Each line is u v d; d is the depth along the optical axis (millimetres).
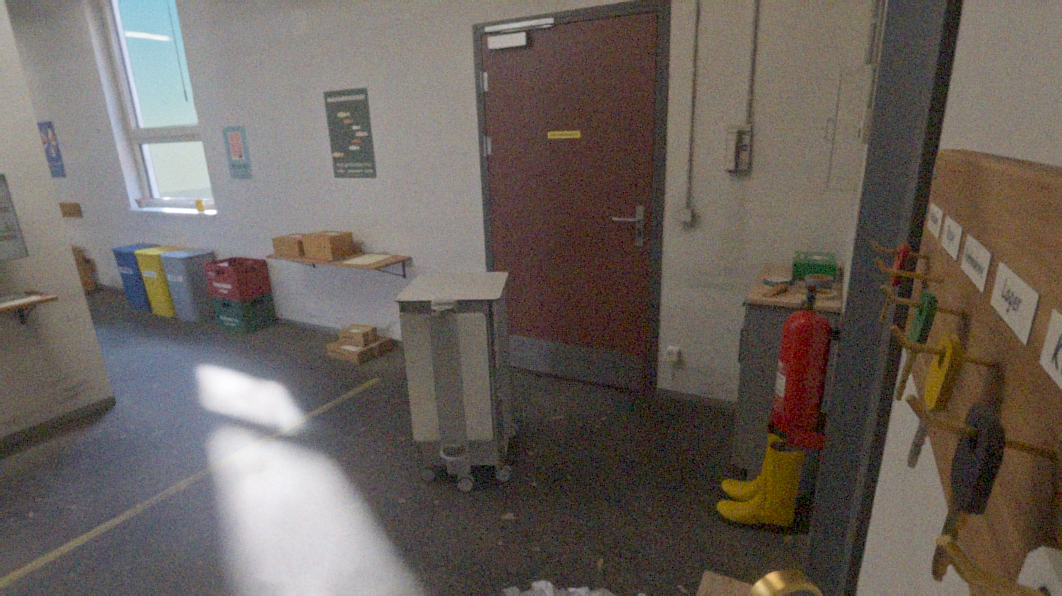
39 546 2165
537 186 3229
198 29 4252
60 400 3115
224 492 2484
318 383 3589
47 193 2951
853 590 613
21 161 2836
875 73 1603
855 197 2152
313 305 4517
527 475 2544
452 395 2244
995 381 189
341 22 3580
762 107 2566
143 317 5120
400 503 2375
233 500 2426
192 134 4859
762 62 2514
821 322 1852
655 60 2723
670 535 2133
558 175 3146
